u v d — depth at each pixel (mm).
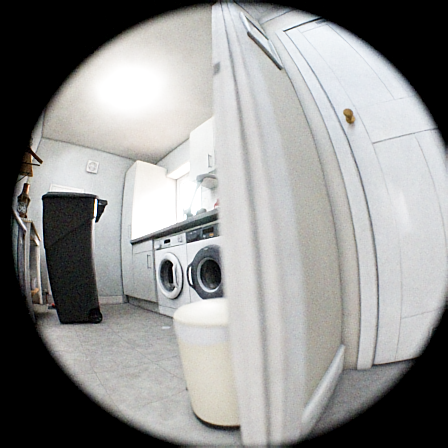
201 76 1746
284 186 321
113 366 655
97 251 2466
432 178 435
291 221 311
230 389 363
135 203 2644
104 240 2593
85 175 2434
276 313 270
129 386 515
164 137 2779
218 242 1527
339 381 485
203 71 1676
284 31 882
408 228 506
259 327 272
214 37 490
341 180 685
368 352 509
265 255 293
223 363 378
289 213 313
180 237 1806
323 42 713
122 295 2636
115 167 2898
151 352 923
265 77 474
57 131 1805
